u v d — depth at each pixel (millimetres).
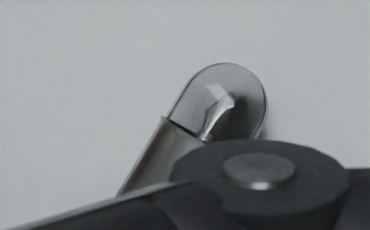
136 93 190
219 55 182
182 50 187
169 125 164
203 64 183
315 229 86
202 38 185
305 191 88
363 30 167
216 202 86
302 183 89
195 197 86
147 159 165
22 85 208
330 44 169
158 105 187
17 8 215
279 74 174
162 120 167
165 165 163
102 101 195
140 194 87
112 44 197
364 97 163
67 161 196
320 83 169
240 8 182
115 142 190
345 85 166
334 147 164
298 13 174
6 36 214
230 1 183
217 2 185
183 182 89
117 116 192
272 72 174
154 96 188
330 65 168
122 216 82
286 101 171
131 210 83
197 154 95
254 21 179
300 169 92
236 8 182
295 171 91
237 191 88
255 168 92
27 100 206
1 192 204
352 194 89
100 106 195
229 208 85
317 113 167
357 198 88
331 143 165
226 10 183
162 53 189
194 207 85
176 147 162
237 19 181
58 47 205
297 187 88
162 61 189
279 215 84
